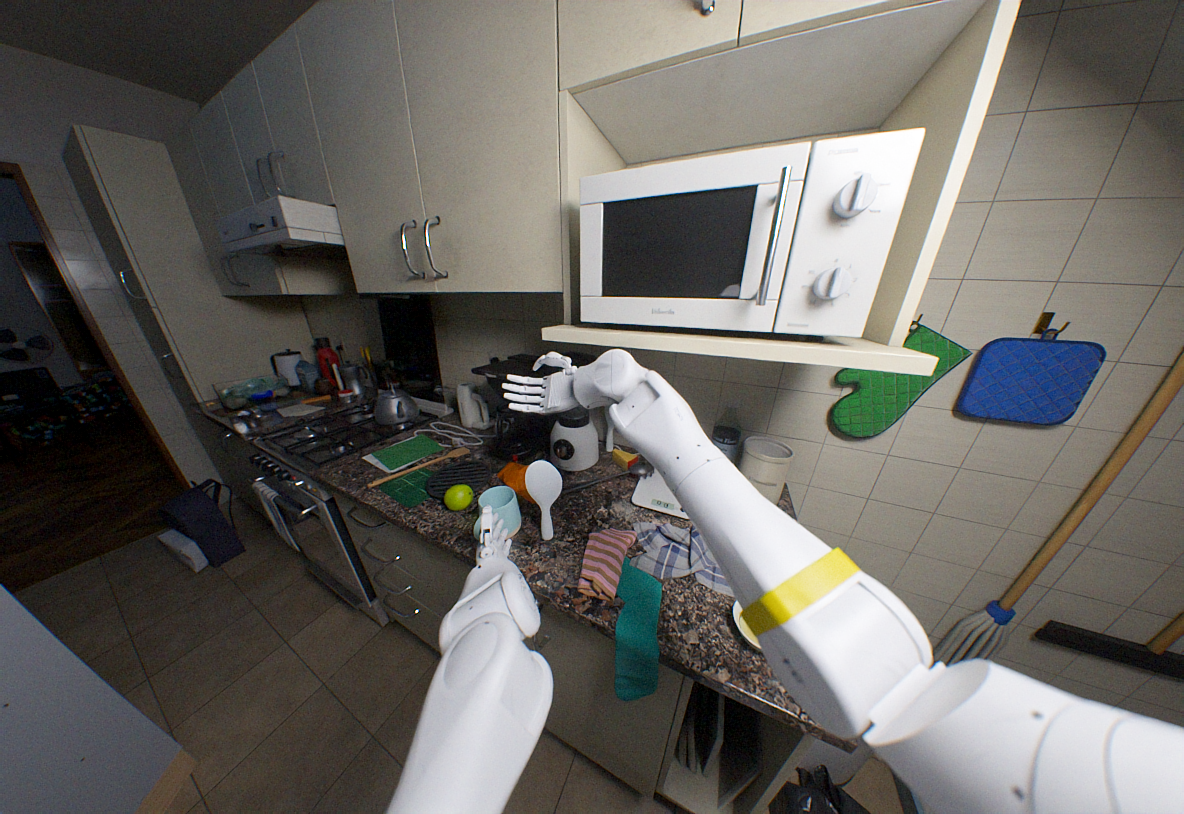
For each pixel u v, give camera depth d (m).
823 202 0.353
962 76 0.328
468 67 0.534
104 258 1.377
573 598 0.520
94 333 1.387
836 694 0.175
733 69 0.428
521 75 0.501
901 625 0.195
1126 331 0.501
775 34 0.365
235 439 1.311
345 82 0.666
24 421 2.395
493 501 0.691
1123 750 0.095
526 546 0.629
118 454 2.481
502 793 0.204
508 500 0.699
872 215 0.338
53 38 1.032
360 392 1.575
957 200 0.544
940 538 0.747
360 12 0.588
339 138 0.733
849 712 0.171
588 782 0.836
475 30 0.506
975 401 0.607
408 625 1.085
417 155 0.649
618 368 0.415
